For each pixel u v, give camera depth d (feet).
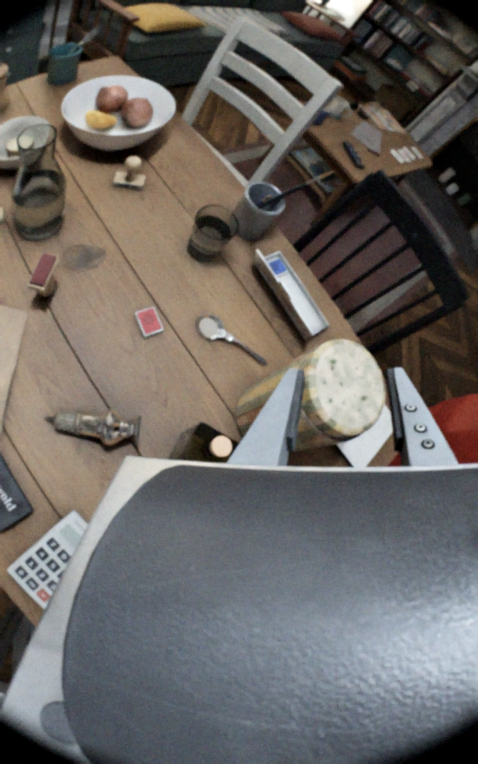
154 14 3.970
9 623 2.249
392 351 5.976
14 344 1.720
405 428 0.305
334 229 6.207
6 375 1.666
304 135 5.031
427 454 0.273
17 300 1.790
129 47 4.220
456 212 8.391
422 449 0.279
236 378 2.140
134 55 4.395
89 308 1.933
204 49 5.063
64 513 1.633
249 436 0.330
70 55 1.948
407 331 3.120
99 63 2.440
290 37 5.810
